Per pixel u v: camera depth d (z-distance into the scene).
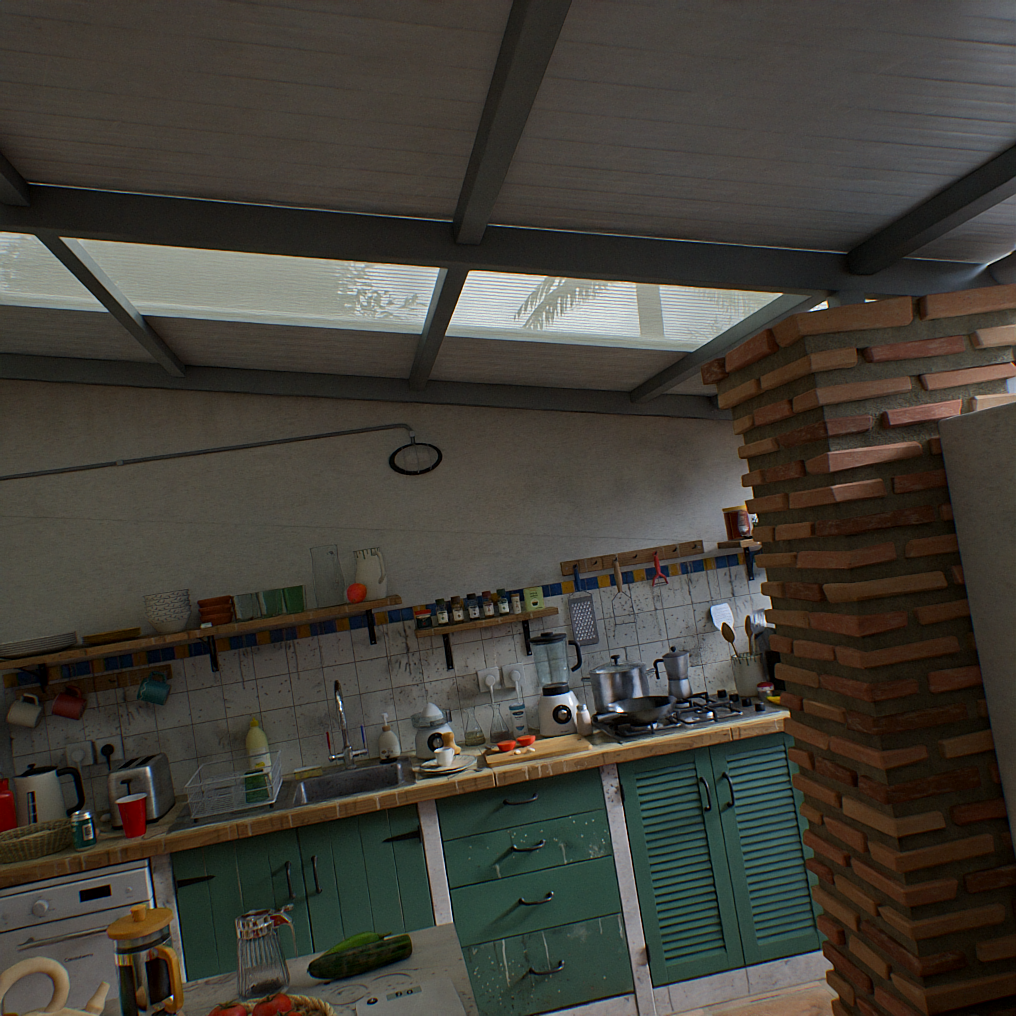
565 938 3.216
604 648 3.876
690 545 3.943
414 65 1.423
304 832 3.110
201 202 1.969
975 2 1.240
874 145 1.642
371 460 3.788
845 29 1.303
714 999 3.283
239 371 3.658
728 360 2.251
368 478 3.782
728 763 3.341
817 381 1.942
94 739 3.573
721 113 1.542
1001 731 1.915
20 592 3.572
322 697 3.702
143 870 2.998
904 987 1.958
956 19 1.277
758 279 2.139
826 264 2.165
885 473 1.967
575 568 3.867
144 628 3.629
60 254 2.208
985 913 1.928
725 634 3.792
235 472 3.708
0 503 3.578
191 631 3.370
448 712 3.546
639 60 1.391
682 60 1.388
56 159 1.806
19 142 1.740
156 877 3.037
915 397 1.986
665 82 1.450
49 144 1.742
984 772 1.963
